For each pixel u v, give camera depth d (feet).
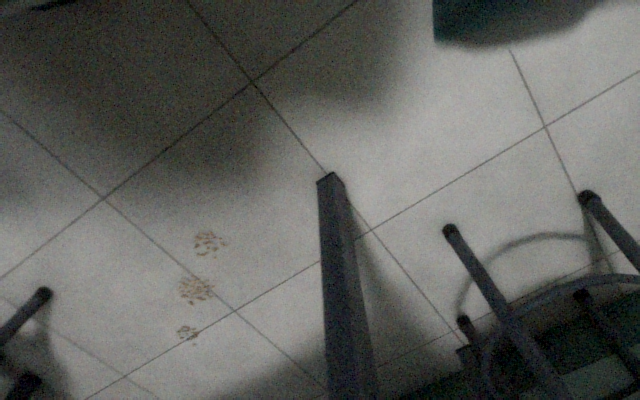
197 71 1.756
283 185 2.046
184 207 2.090
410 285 2.406
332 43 1.717
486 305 2.508
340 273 1.361
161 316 2.464
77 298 2.371
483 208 2.154
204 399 2.875
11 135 1.870
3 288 2.316
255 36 1.693
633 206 2.179
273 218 2.142
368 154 1.977
